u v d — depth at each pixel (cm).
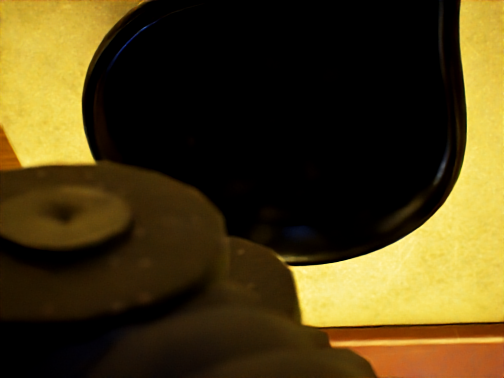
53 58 33.6
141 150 17.0
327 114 19.6
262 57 21.6
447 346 43.2
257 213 18.3
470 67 32.2
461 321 43.6
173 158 17.8
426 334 43.3
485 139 34.7
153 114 17.3
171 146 17.8
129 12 14.0
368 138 18.4
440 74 14.3
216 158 18.6
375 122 18.4
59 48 33.2
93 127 15.7
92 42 32.9
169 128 17.8
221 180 18.4
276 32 24.1
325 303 43.5
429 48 14.3
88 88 15.0
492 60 31.9
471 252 39.7
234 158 18.8
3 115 36.0
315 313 44.2
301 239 18.0
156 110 17.4
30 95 35.1
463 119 14.9
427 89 15.6
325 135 19.2
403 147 17.2
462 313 43.1
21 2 31.8
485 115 33.8
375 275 41.5
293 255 17.9
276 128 19.6
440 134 15.5
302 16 26.0
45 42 33.1
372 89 19.1
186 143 18.2
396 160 17.4
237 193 18.4
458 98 14.5
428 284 41.7
